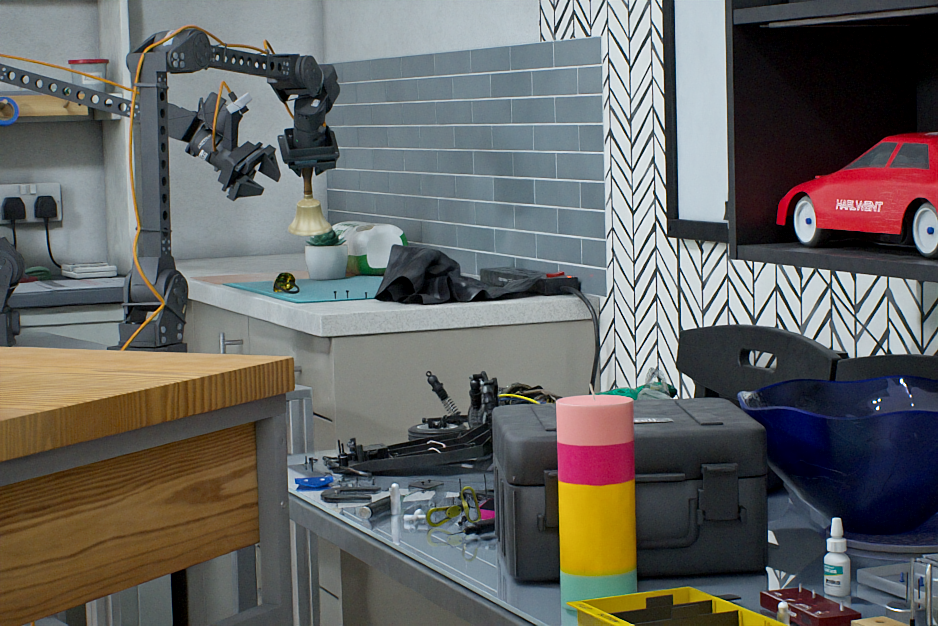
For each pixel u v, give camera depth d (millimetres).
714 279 3264
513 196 3980
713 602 1996
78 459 1845
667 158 3340
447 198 4307
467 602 2182
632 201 3515
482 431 2980
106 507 1923
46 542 1848
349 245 4253
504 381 3607
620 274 3575
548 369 3635
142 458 1970
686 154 3297
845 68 2668
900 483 2261
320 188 5038
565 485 2060
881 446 2235
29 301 4332
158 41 3463
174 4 4877
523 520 2190
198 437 2050
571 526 2058
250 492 2133
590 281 3682
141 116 3403
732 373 3050
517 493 2189
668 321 3419
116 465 1935
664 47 3327
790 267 3046
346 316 3492
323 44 5012
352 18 4802
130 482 1954
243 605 3052
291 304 3670
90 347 4027
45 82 4025
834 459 2260
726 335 3074
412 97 4458
